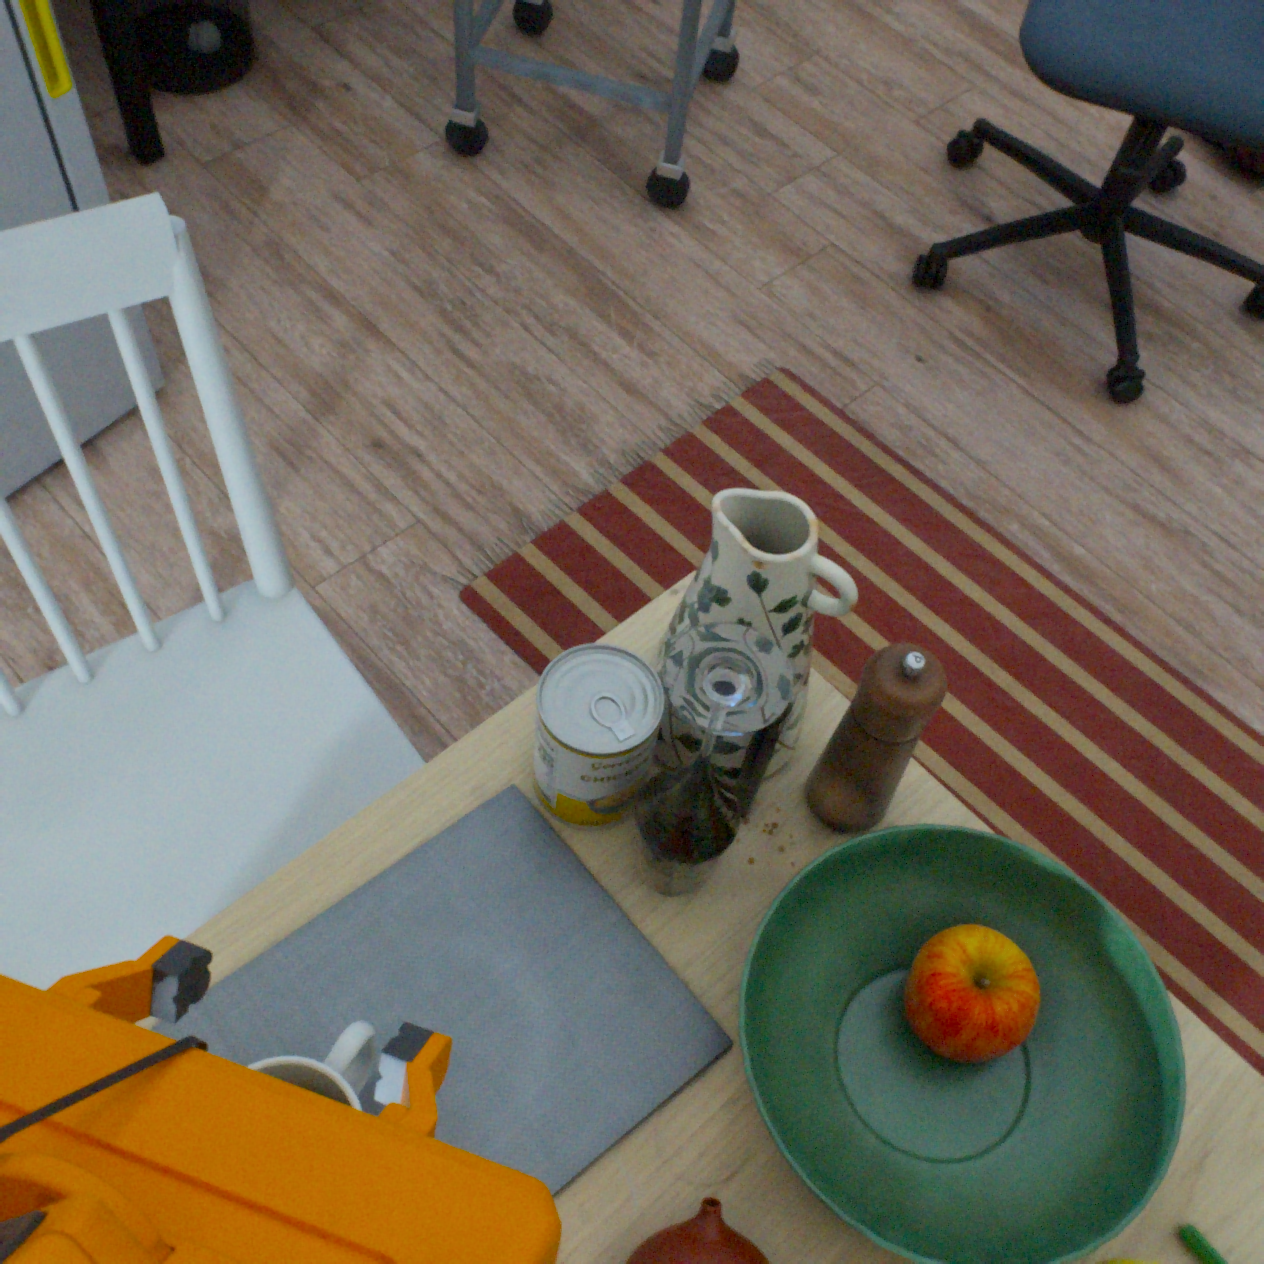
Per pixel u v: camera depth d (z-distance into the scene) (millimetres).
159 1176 322
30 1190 298
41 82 1512
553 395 2050
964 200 2378
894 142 2444
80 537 1836
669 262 2226
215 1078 350
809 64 2542
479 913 836
